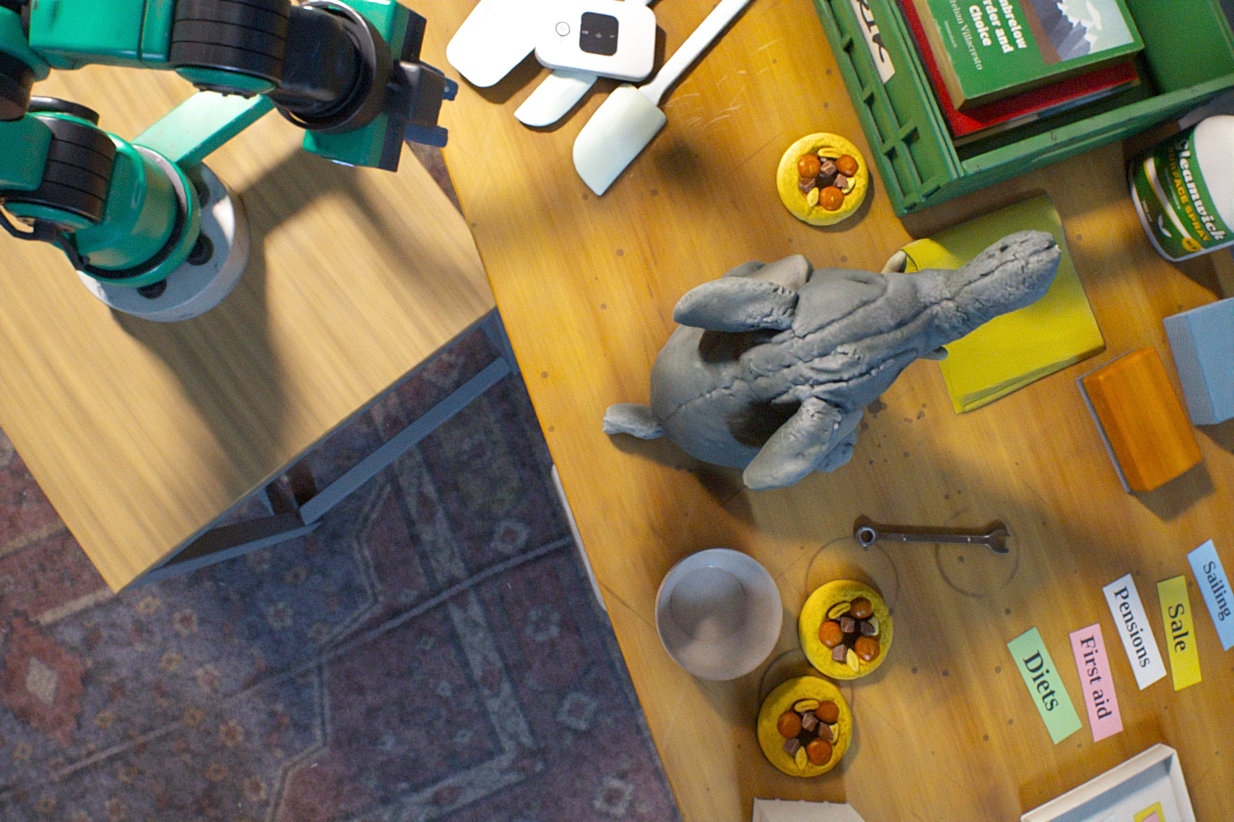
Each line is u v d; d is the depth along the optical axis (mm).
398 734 1439
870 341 547
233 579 1435
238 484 779
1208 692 776
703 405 647
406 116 423
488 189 755
